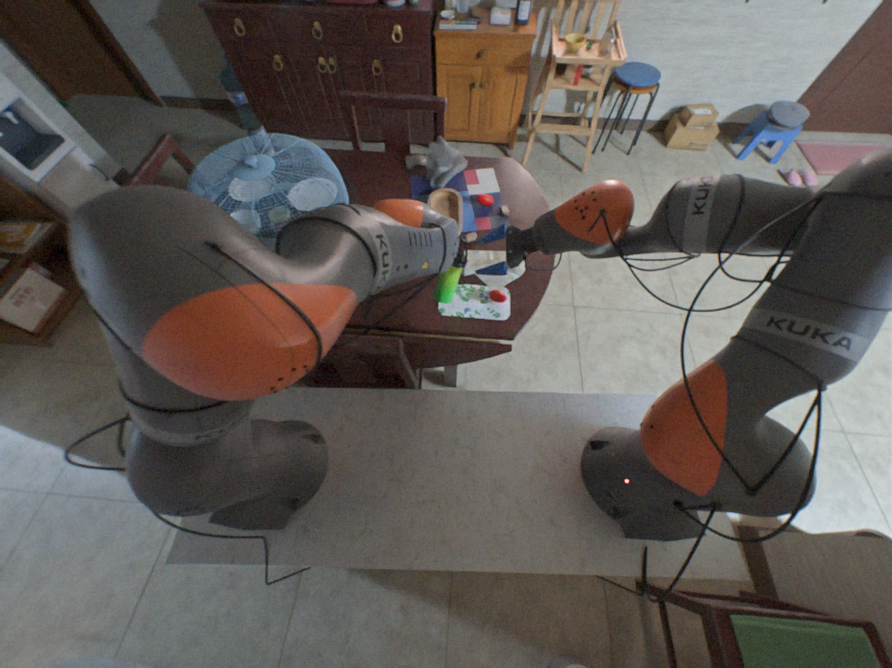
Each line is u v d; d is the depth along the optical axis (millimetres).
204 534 733
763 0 2069
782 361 488
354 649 1247
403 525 834
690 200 578
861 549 1010
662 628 1166
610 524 832
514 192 1325
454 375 1567
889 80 2417
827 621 934
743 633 917
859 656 895
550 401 982
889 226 414
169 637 1269
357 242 406
